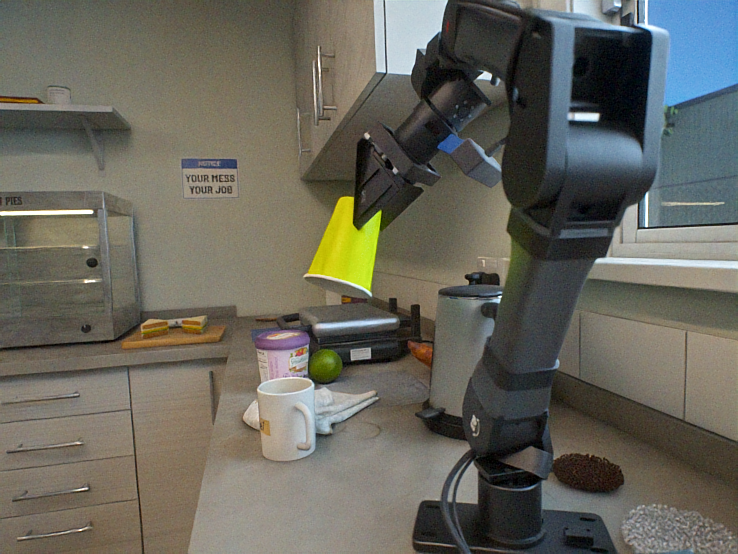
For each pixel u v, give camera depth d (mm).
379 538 463
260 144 2007
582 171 298
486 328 686
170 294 1953
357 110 1016
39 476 1349
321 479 585
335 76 1135
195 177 1946
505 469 440
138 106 1875
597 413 745
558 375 839
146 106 1883
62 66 1796
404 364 1129
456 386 697
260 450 675
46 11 1769
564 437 682
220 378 1465
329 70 1209
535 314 364
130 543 1427
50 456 1354
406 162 516
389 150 525
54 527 1368
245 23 1959
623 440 663
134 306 1786
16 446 1329
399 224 1738
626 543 430
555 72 281
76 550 1388
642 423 657
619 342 700
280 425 631
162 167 1913
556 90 284
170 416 1434
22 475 1338
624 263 637
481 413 443
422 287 1513
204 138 1948
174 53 1896
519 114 320
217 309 1992
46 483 1355
